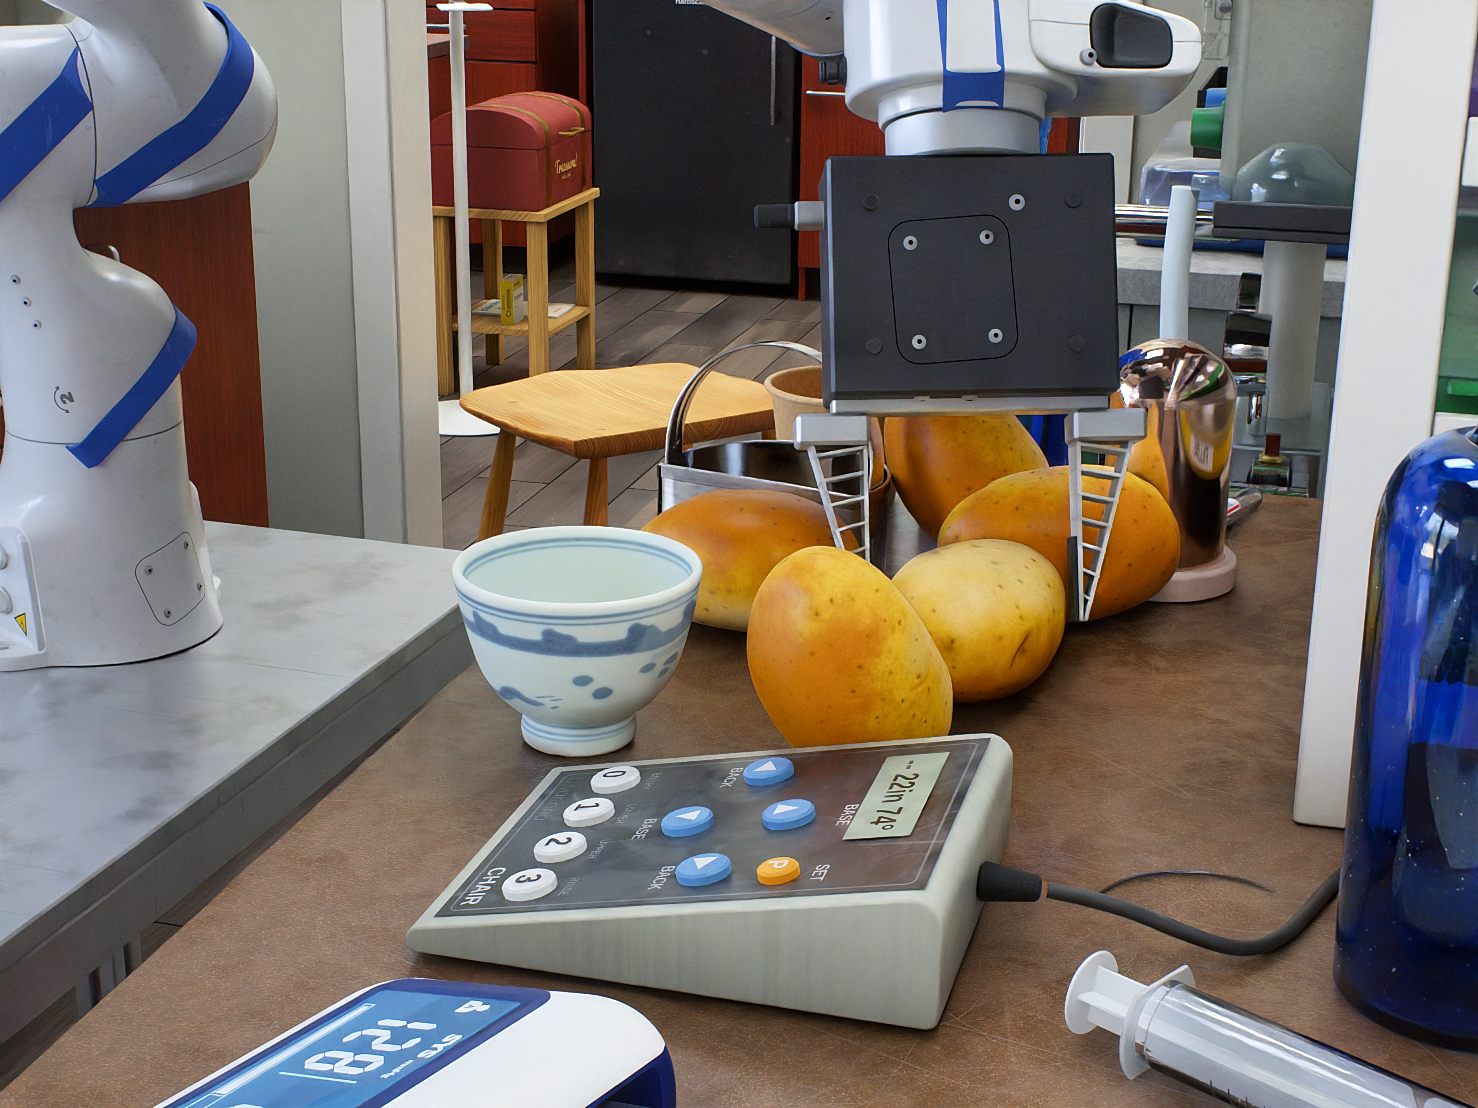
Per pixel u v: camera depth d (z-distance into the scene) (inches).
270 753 50.64
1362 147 26.15
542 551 32.09
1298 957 25.54
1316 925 26.29
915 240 32.28
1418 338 26.60
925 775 26.46
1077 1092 22.79
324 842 28.17
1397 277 26.45
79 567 54.63
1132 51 32.16
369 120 117.28
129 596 55.14
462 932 24.95
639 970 24.45
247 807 50.06
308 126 118.83
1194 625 36.08
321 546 64.24
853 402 32.79
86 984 71.49
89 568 54.70
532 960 24.80
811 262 230.17
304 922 26.13
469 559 31.03
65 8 49.38
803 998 23.97
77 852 45.20
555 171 188.19
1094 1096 22.72
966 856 24.65
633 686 29.96
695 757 28.71
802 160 227.17
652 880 25.05
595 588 32.25
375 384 121.89
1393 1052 23.58
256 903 26.58
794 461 40.24
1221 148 51.48
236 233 103.01
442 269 189.38
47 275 52.32
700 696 32.97
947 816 25.18
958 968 24.65
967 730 31.83
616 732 30.84
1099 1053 23.51
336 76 117.52
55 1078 22.86
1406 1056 23.51
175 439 55.61
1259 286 57.39
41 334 53.03
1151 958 25.49
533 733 30.87
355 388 122.79
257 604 59.48
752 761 28.12
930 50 31.75
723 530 34.36
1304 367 55.35
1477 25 25.43
